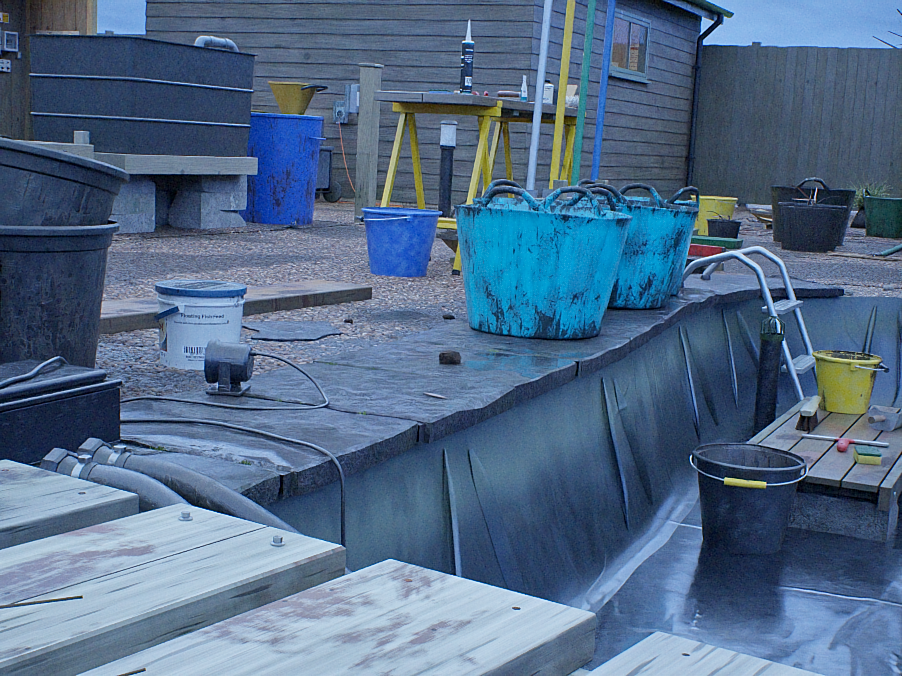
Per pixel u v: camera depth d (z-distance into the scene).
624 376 3.703
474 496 2.646
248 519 1.749
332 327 3.757
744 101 15.248
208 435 2.207
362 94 8.494
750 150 15.279
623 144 13.140
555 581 2.930
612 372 3.572
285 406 2.470
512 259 3.488
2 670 0.994
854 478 3.591
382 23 11.322
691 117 15.111
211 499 1.765
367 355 3.118
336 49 11.535
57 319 2.731
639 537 3.470
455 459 2.596
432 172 11.270
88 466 1.738
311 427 2.304
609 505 3.343
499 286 3.520
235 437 2.201
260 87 11.888
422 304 4.467
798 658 2.710
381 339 3.636
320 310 4.172
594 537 3.199
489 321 3.560
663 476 3.901
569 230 3.445
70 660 1.047
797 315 5.339
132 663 1.007
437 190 11.276
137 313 3.570
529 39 10.788
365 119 8.504
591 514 3.203
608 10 5.673
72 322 2.762
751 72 15.178
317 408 2.460
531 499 2.904
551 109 6.216
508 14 10.836
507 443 2.840
